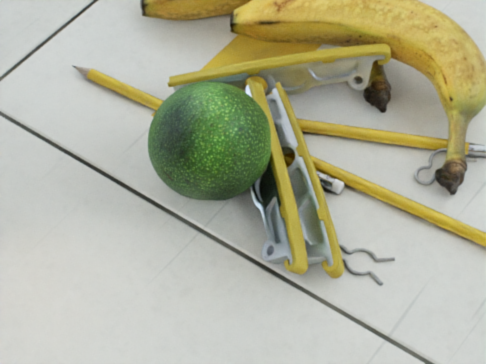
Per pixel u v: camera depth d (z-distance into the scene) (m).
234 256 0.690
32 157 0.740
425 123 0.752
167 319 0.664
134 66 0.788
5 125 0.757
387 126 0.751
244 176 0.660
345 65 0.743
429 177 0.725
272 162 0.698
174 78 0.758
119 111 0.763
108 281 0.681
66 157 0.739
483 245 0.688
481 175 0.725
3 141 0.749
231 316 0.665
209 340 0.655
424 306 0.667
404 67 0.783
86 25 0.813
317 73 0.747
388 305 0.668
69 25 0.813
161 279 0.681
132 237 0.700
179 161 0.648
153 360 0.648
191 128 0.644
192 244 0.696
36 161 0.738
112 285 0.679
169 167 0.654
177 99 0.660
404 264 0.685
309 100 0.766
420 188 0.719
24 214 0.712
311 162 0.713
